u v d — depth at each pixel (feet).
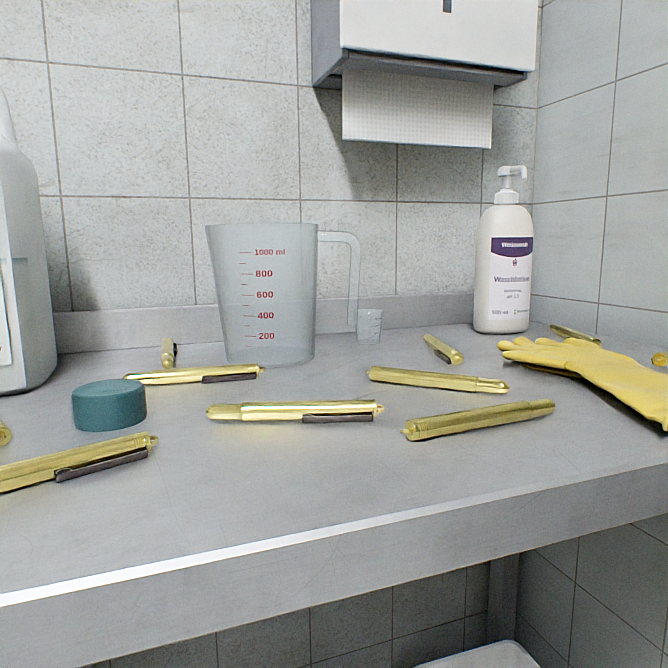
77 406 1.180
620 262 2.261
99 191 2.039
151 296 2.171
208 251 2.221
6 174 1.392
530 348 1.804
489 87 2.297
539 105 2.651
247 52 2.143
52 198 1.987
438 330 2.470
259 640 2.623
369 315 2.464
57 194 1.990
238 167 2.207
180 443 1.106
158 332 2.142
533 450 1.047
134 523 0.789
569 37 2.435
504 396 1.412
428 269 2.607
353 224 2.429
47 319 1.655
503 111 2.607
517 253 2.267
